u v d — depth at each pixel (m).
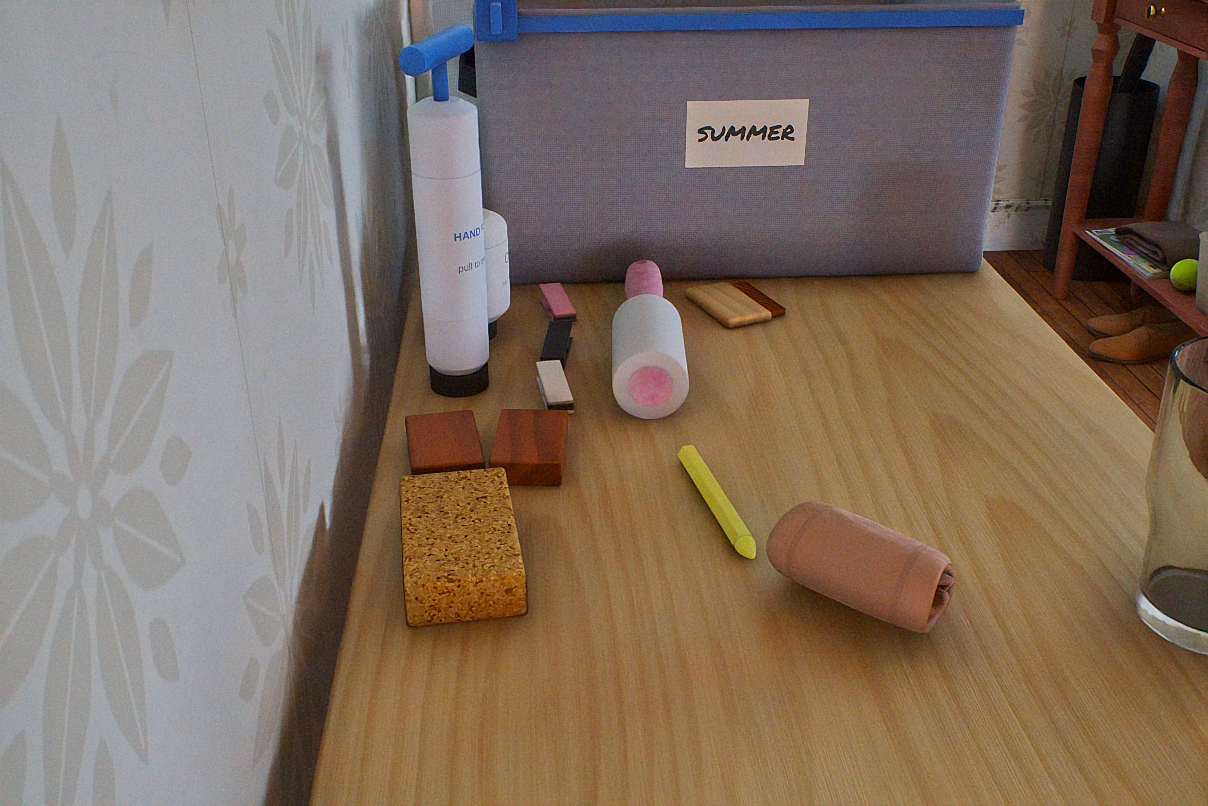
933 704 0.569
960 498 0.732
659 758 0.538
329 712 0.566
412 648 0.607
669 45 0.950
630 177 0.998
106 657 0.341
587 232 1.018
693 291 1.003
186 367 0.429
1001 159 3.172
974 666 0.594
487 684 0.583
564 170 0.991
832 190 1.015
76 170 0.331
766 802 0.515
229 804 0.468
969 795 0.519
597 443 0.793
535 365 0.898
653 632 0.618
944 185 1.019
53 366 0.311
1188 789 0.521
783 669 0.592
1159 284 2.524
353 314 0.834
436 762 0.537
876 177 1.012
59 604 0.309
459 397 0.852
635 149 0.987
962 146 1.005
